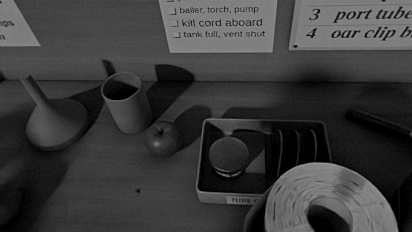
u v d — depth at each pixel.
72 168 0.632
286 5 0.585
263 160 0.604
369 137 0.621
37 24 0.670
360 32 0.605
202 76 0.743
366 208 0.309
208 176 0.593
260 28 0.627
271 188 0.335
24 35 0.695
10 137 0.693
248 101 0.702
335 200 0.317
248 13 0.604
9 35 0.699
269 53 0.674
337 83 0.714
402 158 0.588
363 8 0.567
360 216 0.305
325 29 0.607
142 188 0.593
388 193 0.550
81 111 0.690
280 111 0.678
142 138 0.663
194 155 0.628
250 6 0.593
